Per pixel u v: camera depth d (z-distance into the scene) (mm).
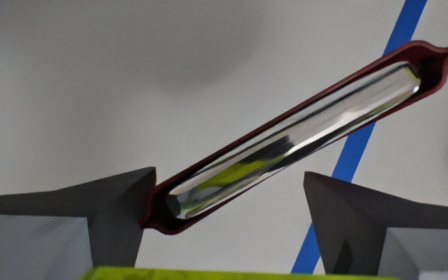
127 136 266
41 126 272
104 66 272
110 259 76
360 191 91
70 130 270
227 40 267
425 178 250
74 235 57
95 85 271
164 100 267
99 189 86
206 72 266
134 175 106
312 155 256
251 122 261
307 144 93
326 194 96
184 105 265
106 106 269
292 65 262
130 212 91
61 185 267
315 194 108
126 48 272
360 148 254
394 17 260
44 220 61
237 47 266
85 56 274
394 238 58
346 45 261
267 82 263
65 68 274
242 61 265
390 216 69
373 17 261
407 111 254
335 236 88
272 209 255
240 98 263
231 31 267
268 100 261
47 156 269
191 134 263
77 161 268
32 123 272
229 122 262
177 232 97
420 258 53
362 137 255
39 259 51
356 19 262
